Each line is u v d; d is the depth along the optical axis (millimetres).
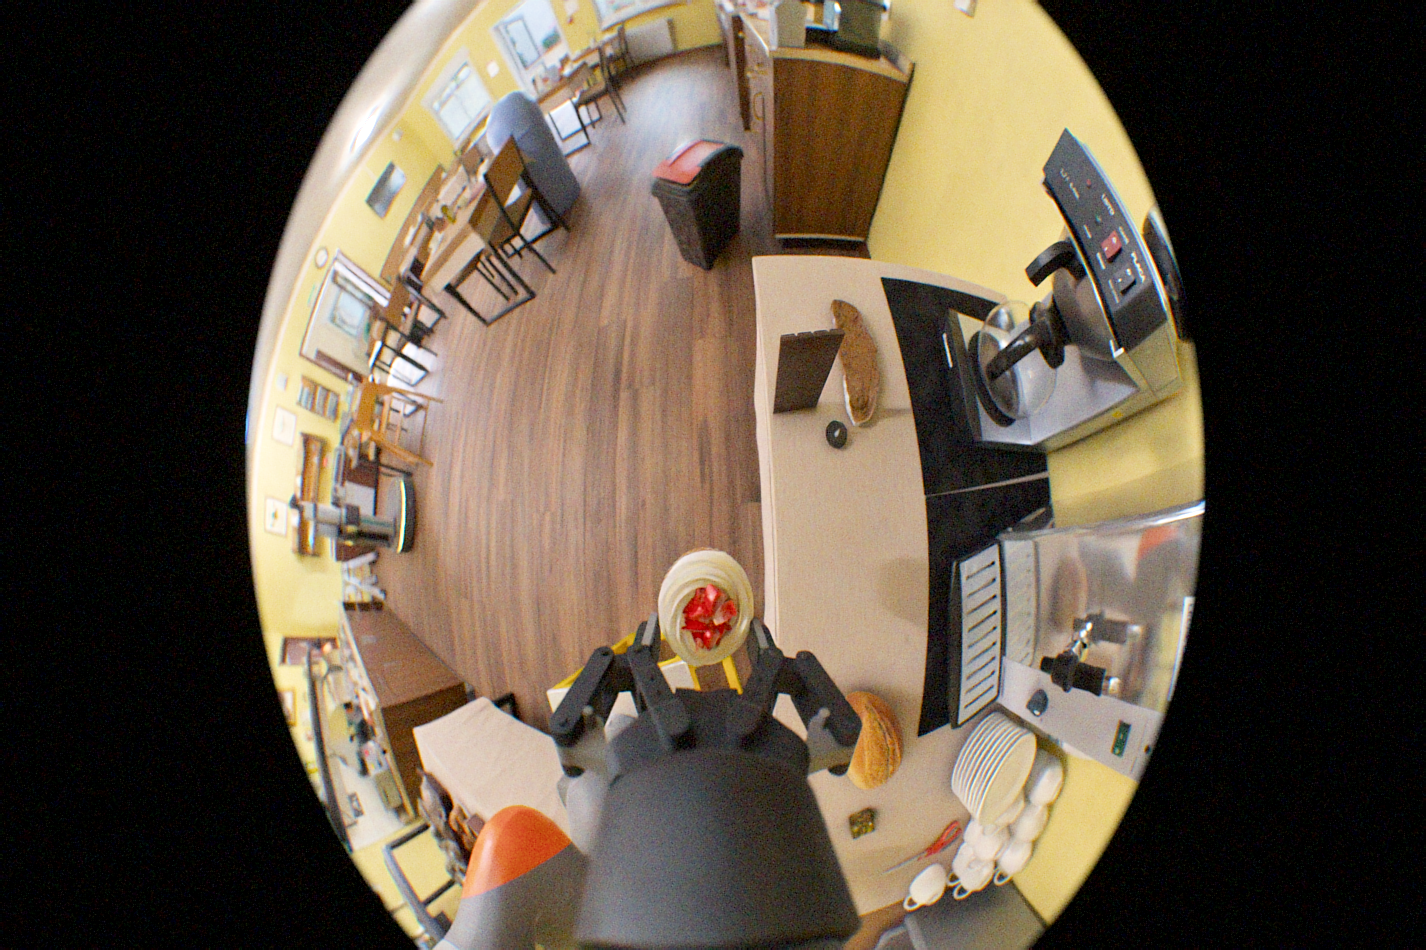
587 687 100
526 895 86
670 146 1624
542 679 1127
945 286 402
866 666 335
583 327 1395
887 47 367
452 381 1594
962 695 270
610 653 127
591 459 1260
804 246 1281
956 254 551
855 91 513
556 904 105
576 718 83
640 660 127
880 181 835
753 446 1171
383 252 1333
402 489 1344
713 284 1320
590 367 1341
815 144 752
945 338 359
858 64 414
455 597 1282
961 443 346
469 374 1548
